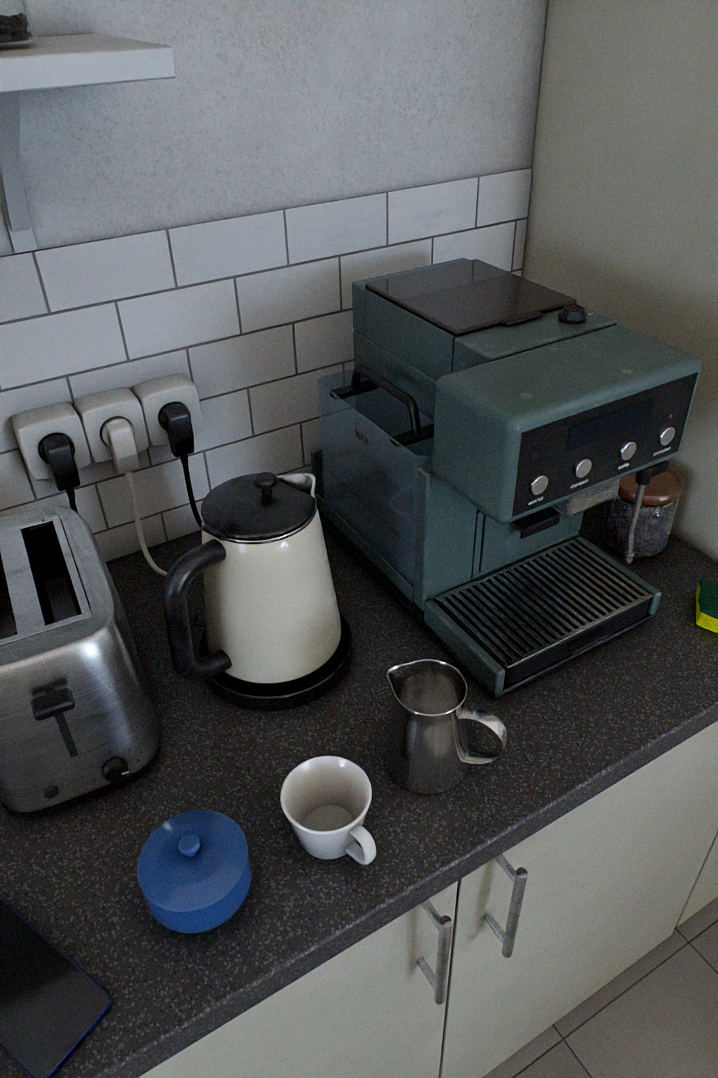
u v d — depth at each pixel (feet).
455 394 2.365
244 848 2.137
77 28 2.471
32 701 2.147
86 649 2.217
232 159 2.924
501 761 2.589
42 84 1.894
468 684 2.869
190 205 2.930
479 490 2.413
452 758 2.422
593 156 3.310
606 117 3.190
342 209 3.234
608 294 3.484
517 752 2.617
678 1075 4.411
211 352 3.257
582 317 2.738
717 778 3.527
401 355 3.014
